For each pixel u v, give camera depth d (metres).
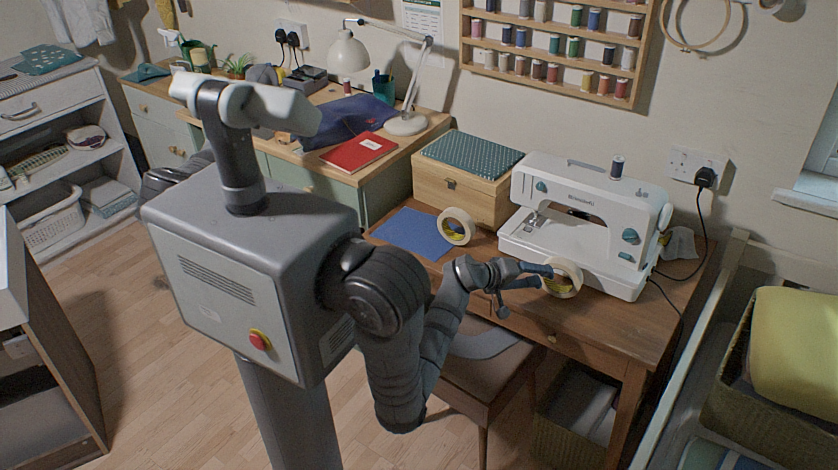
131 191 3.112
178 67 2.429
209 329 1.041
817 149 1.567
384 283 0.835
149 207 0.936
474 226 1.687
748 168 1.576
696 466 1.347
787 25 1.358
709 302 1.589
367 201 1.812
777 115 1.468
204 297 0.980
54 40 2.861
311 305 0.887
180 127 2.551
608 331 1.452
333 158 1.808
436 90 2.054
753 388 1.430
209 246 0.876
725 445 1.439
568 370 2.082
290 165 1.903
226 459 2.029
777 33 1.378
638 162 1.753
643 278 1.502
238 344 1.010
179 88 0.864
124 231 3.081
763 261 1.630
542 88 1.810
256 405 1.119
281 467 1.237
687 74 1.542
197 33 2.686
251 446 2.066
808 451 1.325
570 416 1.975
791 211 1.570
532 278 1.495
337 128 1.982
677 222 1.781
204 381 2.296
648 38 1.518
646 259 1.491
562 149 1.882
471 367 1.743
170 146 2.635
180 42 2.802
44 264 2.828
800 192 1.532
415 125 1.937
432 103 2.095
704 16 1.448
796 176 1.517
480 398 1.676
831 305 1.441
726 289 1.730
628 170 1.785
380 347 0.900
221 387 2.271
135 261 2.885
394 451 2.034
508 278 1.372
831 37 1.322
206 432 2.116
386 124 1.955
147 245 2.982
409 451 2.032
